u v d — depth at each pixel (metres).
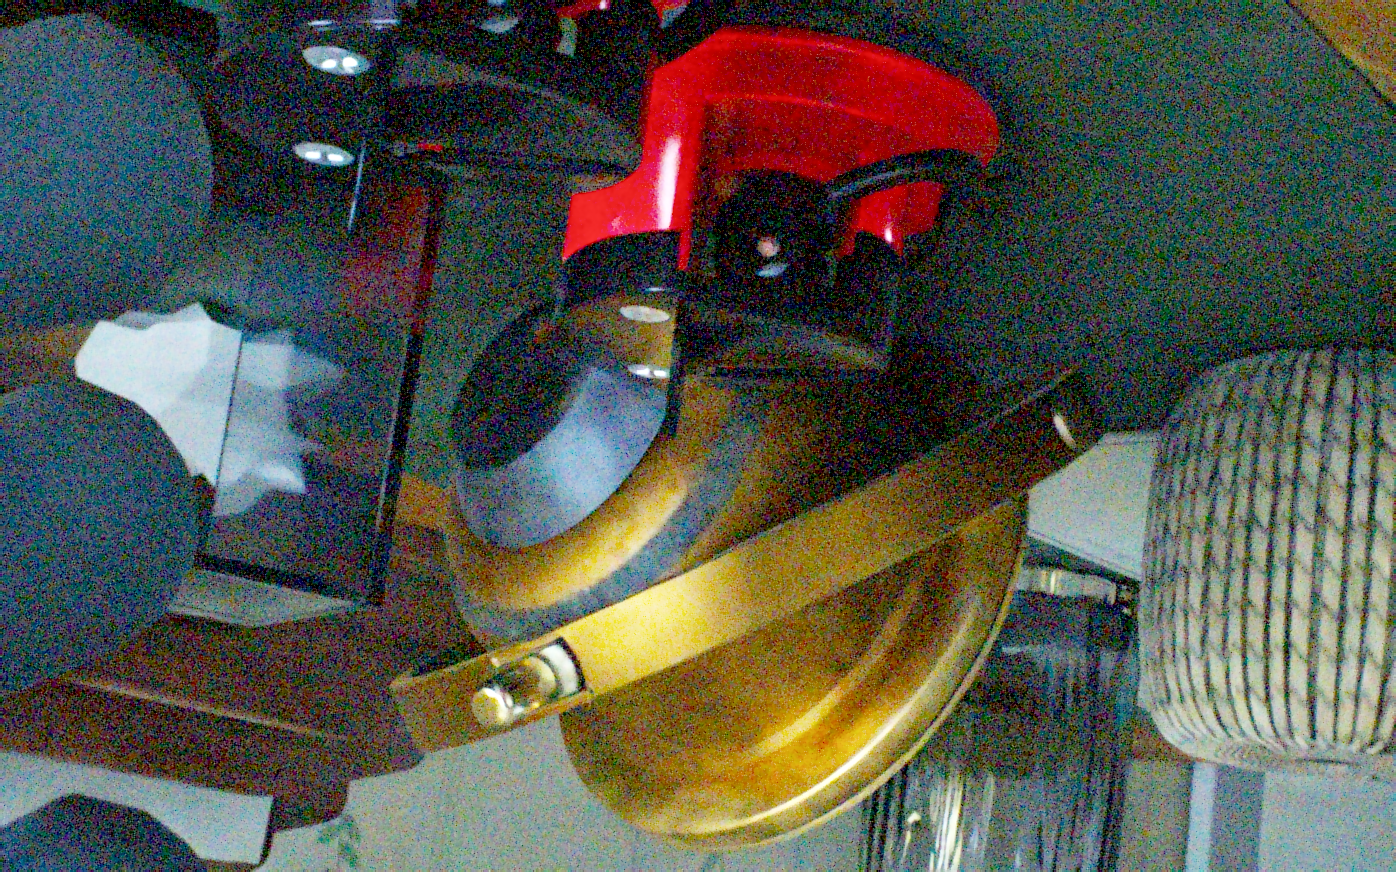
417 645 0.722
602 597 0.367
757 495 0.364
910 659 0.383
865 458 0.380
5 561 0.176
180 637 0.647
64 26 0.165
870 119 0.296
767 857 1.161
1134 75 0.304
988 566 0.383
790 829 0.390
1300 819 2.864
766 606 0.348
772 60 0.295
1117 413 0.476
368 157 0.231
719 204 0.337
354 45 0.222
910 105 0.299
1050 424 0.374
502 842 1.006
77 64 0.162
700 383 0.335
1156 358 0.433
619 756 0.421
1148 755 1.088
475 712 0.348
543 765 1.029
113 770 0.672
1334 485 0.391
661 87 0.300
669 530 0.363
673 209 0.293
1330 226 0.350
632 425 0.368
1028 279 0.396
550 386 0.376
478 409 0.389
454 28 0.224
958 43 0.302
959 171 0.298
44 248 0.159
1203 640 0.401
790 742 0.387
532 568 0.376
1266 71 0.297
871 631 0.383
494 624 0.385
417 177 0.259
